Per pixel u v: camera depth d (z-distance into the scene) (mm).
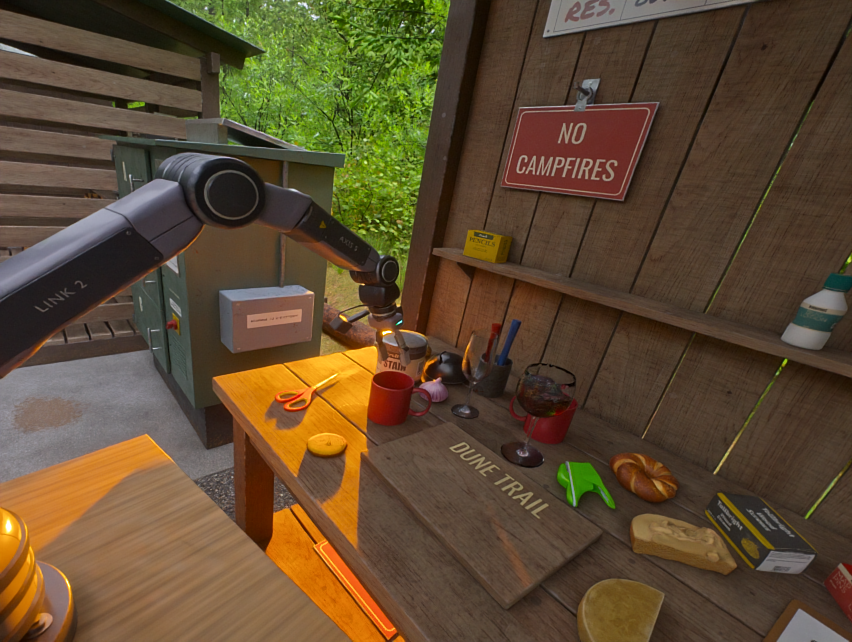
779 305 682
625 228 838
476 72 1034
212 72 2151
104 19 2336
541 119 915
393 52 6457
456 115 1052
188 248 1366
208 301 1482
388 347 932
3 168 1875
